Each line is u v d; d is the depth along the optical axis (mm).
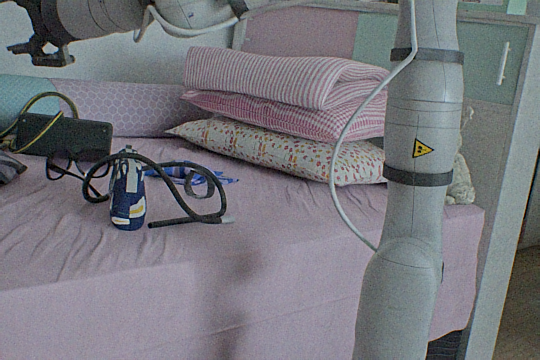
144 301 938
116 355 925
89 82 1780
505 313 2634
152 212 1176
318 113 1524
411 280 860
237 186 1466
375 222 1342
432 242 924
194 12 794
